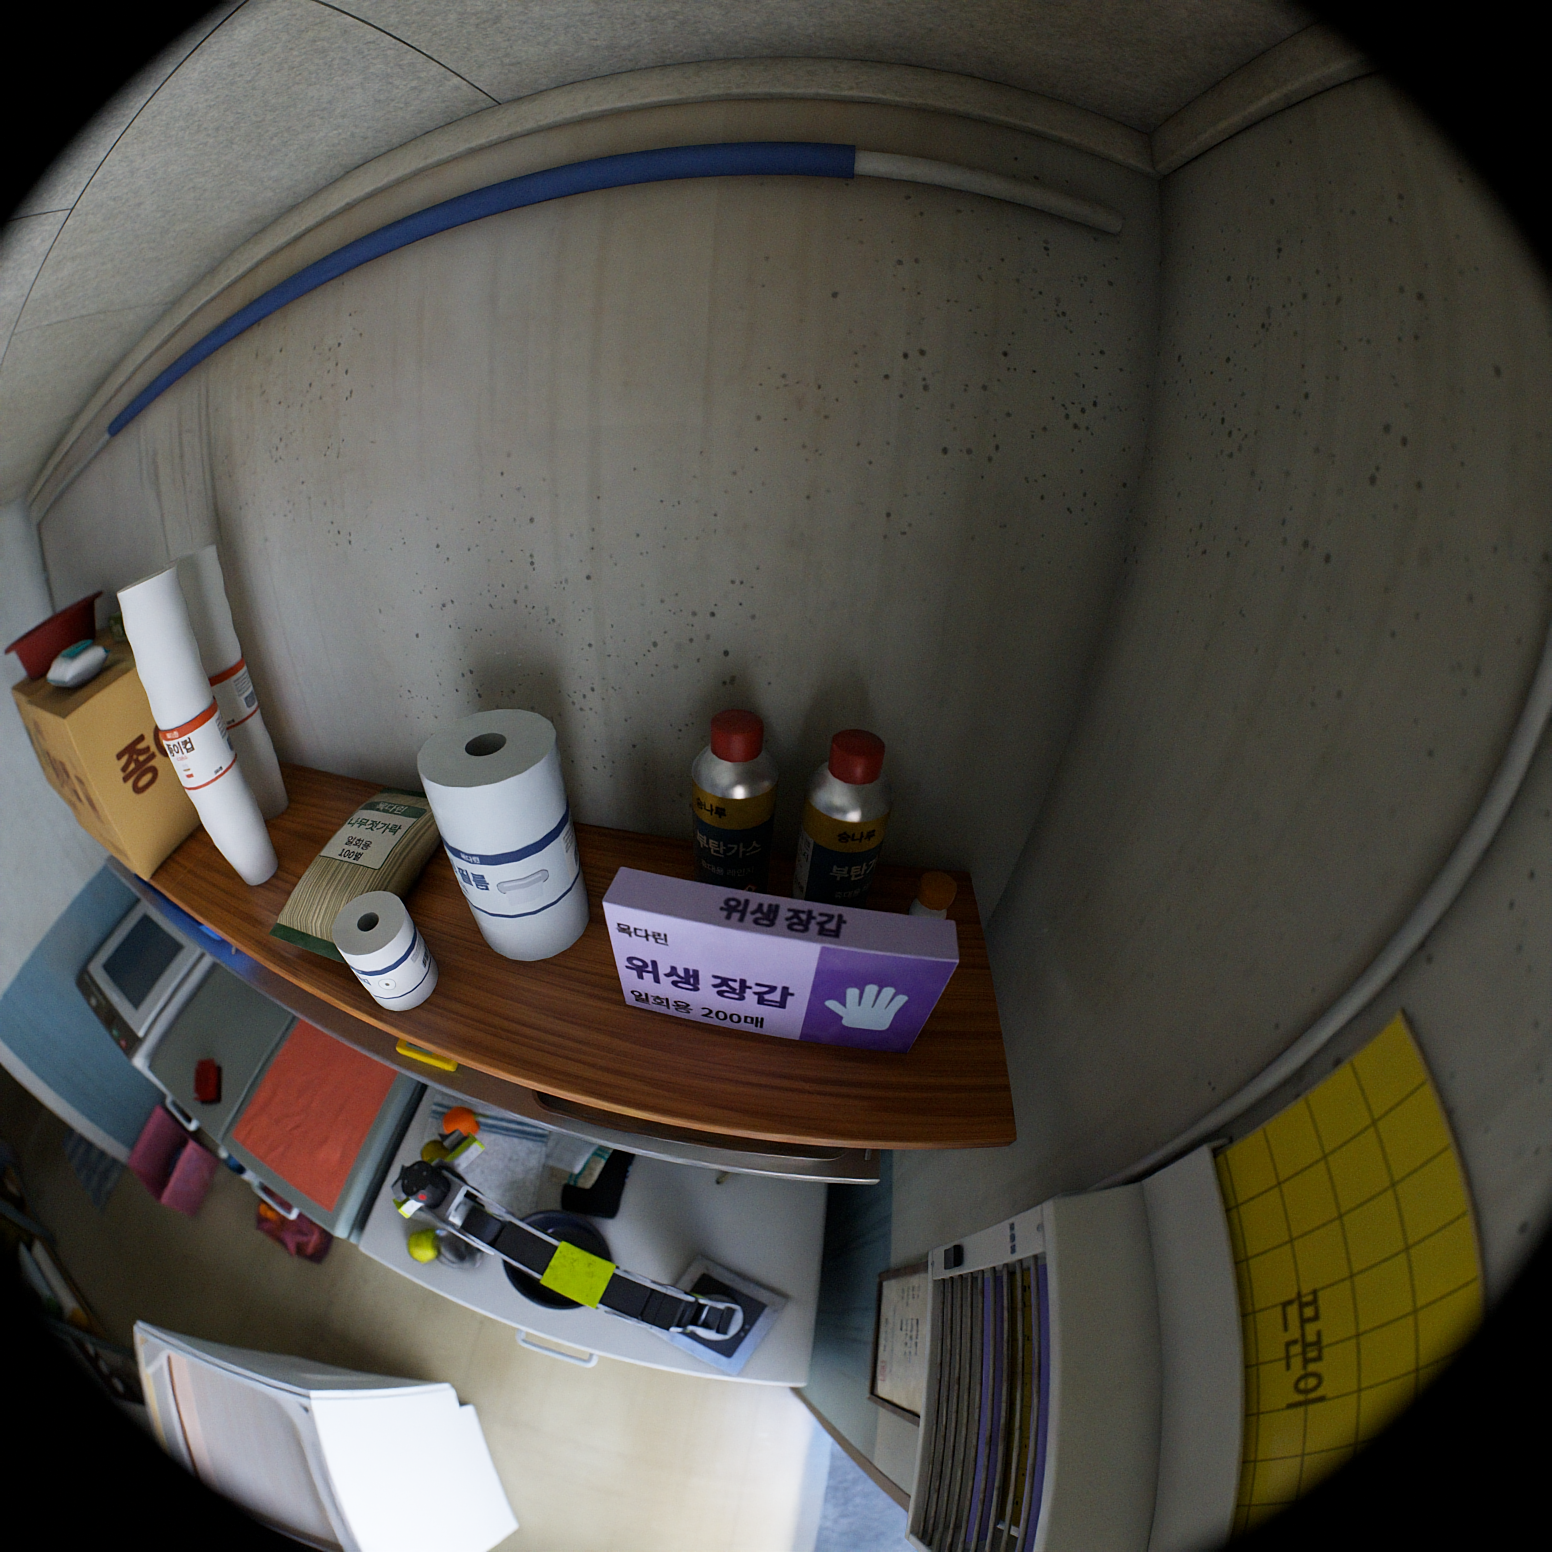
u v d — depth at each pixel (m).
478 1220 0.433
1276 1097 0.136
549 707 0.508
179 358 0.263
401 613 0.470
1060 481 0.342
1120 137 0.153
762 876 0.456
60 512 0.388
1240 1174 0.129
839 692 0.464
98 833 0.353
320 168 0.162
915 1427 0.247
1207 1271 0.104
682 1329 0.421
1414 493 0.086
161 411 0.320
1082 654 0.413
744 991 0.354
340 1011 0.504
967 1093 0.339
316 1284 0.737
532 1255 0.417
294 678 0.535
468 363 0.335
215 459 0.372
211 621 0.376
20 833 0.479
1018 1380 0.122
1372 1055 0.089
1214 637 0.251
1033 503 0.356
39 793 0.580
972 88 0.159
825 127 0.211
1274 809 0.192
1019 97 0.155
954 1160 0.498
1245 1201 0.116
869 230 0.261
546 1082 0.329
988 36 0.100
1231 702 0.234
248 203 0.146
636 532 0.409
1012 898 0.535
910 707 0.463
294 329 0.297
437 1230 0.669
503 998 0.385
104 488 0.374
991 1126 0.313
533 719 0.399
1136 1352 0.097
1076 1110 0.307
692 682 0.476
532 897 0.387
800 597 0.424
